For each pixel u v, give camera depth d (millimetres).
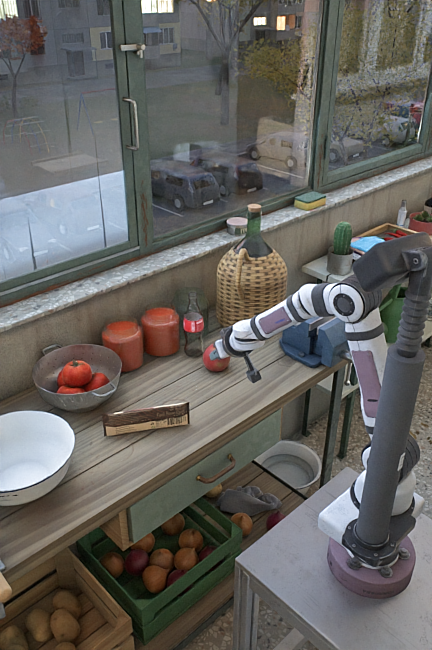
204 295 1779
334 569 1185
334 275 1988
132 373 1496
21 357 1406
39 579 1737
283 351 1587
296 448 2315
